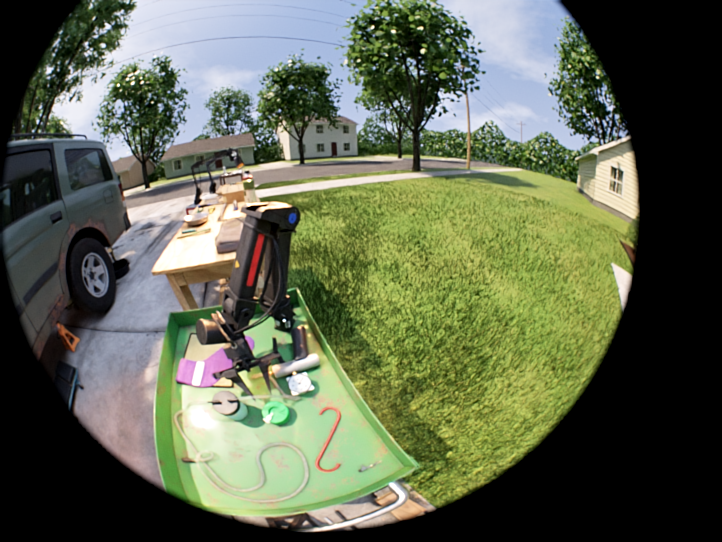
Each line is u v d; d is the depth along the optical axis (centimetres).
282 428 22.7
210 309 51.4
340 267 182.9
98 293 83.8
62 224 51.3
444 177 723.4
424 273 154.2
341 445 18.5
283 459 14.8
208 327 32.0
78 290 57.0
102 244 116.5
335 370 37.7
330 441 19.6
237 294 37.2
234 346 27.6
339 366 34.1
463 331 88.8
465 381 53.1
